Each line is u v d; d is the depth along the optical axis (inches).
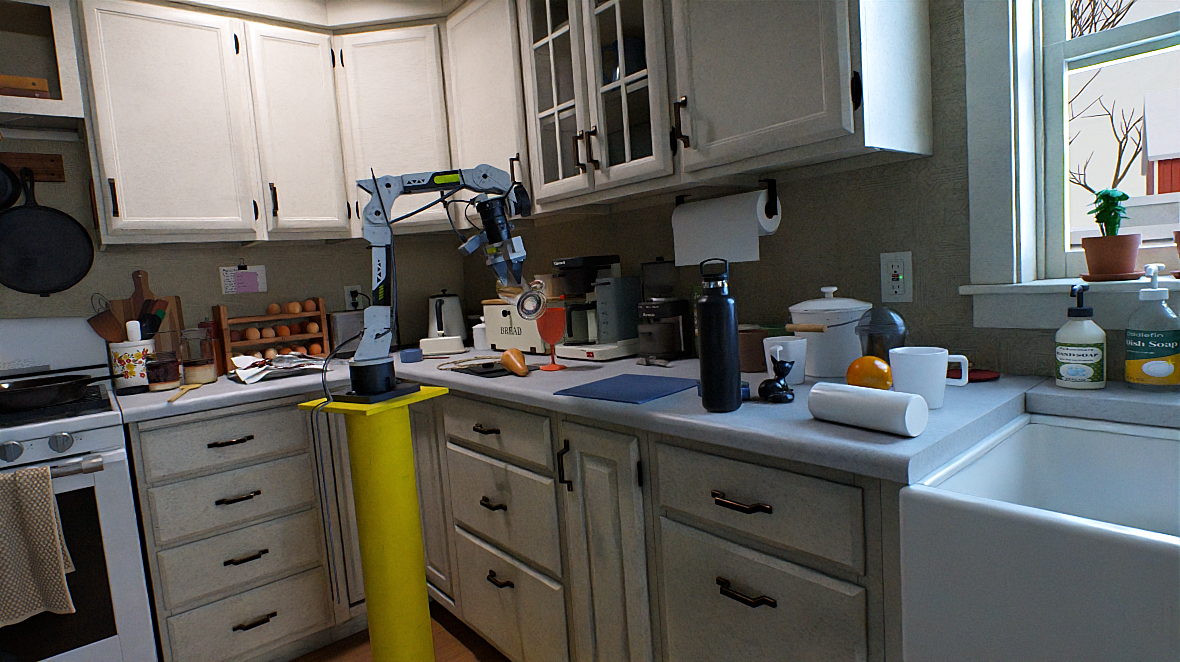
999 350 49.95
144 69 74.59
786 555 39.33
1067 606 26.58
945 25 50.23
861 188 57.13
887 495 33.78
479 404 67.27
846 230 58.67
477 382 65.82
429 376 74.41
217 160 79.78
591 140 66.37
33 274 76.67
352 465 52.59
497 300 88.36
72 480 60.44
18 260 75.69
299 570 76.52
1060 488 42.09
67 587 57.41
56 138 78.40
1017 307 48.19
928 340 54.10
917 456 32.23
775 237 64.68
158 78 75.52
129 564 63.51
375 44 88.08
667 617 47.98
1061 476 41.97
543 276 84.25
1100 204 44.96
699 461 43.39
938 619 30.92
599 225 85.69
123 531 63.14
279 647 77.89
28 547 56.92
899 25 47.57
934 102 51.55
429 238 111.89
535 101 72.66
